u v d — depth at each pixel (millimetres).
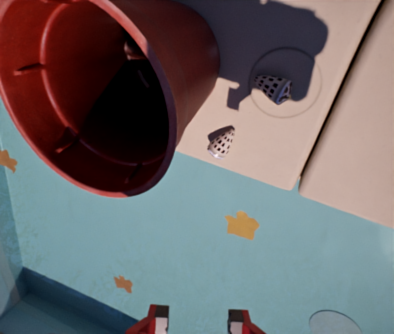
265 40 299
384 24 259
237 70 325
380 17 260
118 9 174
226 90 341
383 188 328
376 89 283
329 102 307
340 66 286
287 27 286
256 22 294
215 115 363
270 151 359
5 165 763
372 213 348
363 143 312
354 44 274
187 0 309
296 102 318
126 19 175
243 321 210
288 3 276
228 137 357
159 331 212
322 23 274
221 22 307
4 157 744
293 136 338
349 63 288
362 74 281
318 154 338
